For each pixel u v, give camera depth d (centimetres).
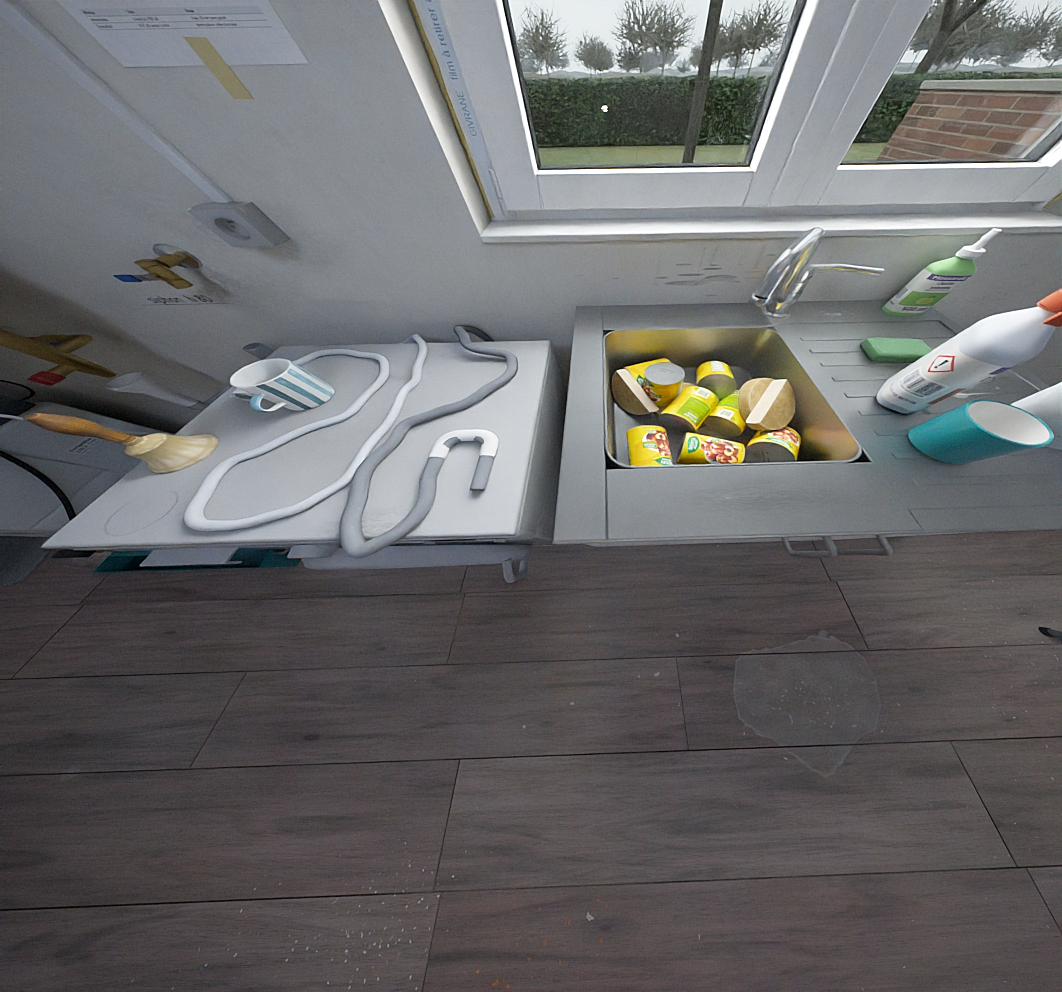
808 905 59.8
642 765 72.3
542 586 98.2
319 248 55.5
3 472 83.3
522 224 57.1
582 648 87.3
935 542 106.4
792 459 46.9
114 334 74.6
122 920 59.4
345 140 41.3
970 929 58.0
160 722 77.9
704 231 53.7
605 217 59.3
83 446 96.0
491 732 76.2
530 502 46.7
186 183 45.5
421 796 69.4
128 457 104.8
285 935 58.2
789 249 35.9
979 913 59.1
